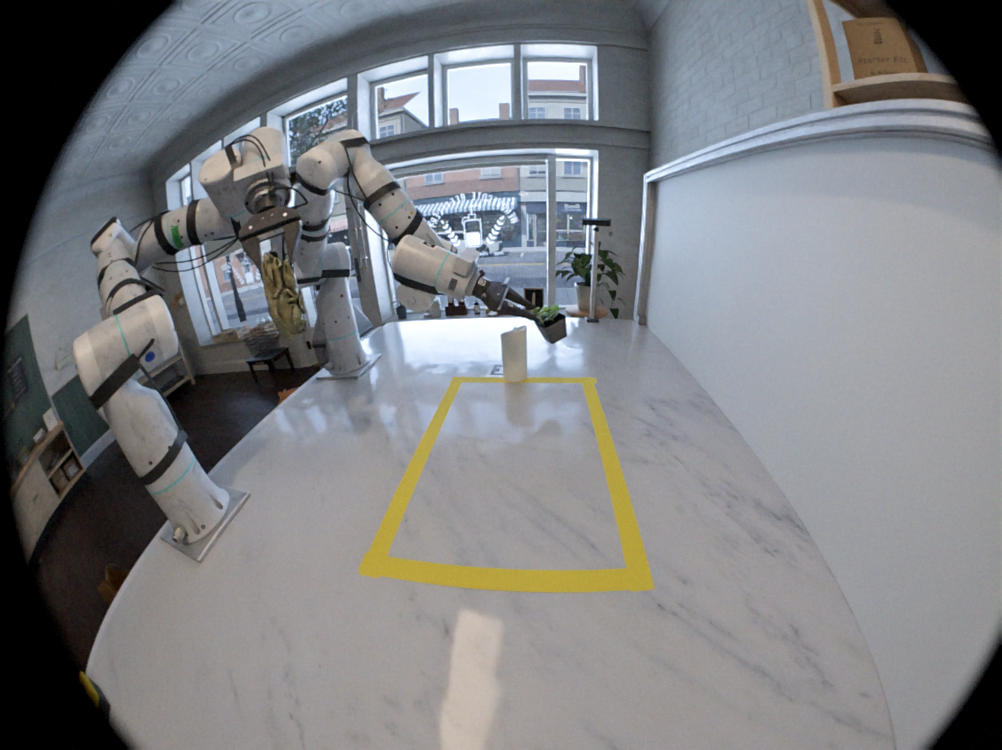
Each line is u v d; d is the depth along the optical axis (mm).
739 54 707
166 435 315
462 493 532
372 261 2600
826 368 382
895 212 193
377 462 598
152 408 287
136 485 1297
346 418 739
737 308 649
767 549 388
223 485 485
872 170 205
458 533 458
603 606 351
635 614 337
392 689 251
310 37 1128
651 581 376
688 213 844
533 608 354
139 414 259
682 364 989
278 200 388
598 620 335
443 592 371
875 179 206
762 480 518
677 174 851
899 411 237
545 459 608
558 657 297
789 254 443
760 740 162
